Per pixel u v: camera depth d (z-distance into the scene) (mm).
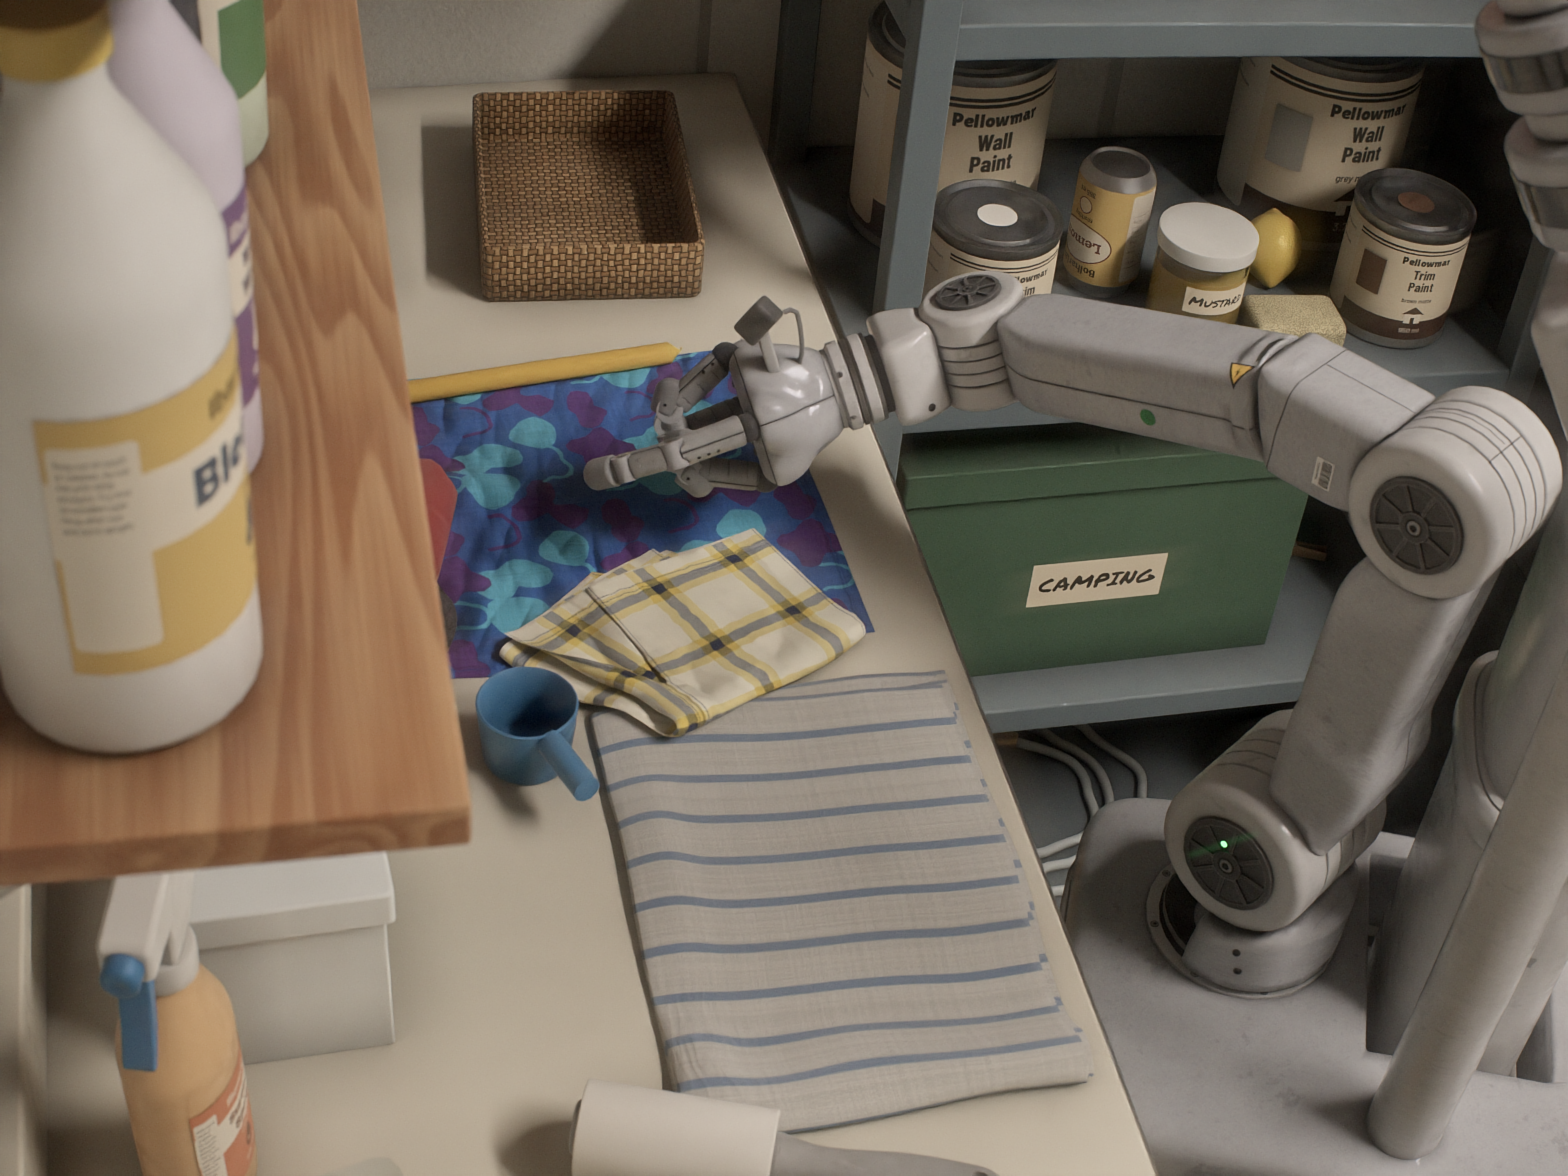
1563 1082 1485
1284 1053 1489
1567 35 940
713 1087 1200
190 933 1024
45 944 1237
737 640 1468
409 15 1932
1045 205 1841
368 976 1177
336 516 839
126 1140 1157
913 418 1477
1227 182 2065
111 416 647
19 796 724
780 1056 1230
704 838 1344
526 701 1397
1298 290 1995
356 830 736
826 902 1316
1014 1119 1219
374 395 895
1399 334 1930
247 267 799
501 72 1990
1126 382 1372
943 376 1477
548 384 1666
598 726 1405
